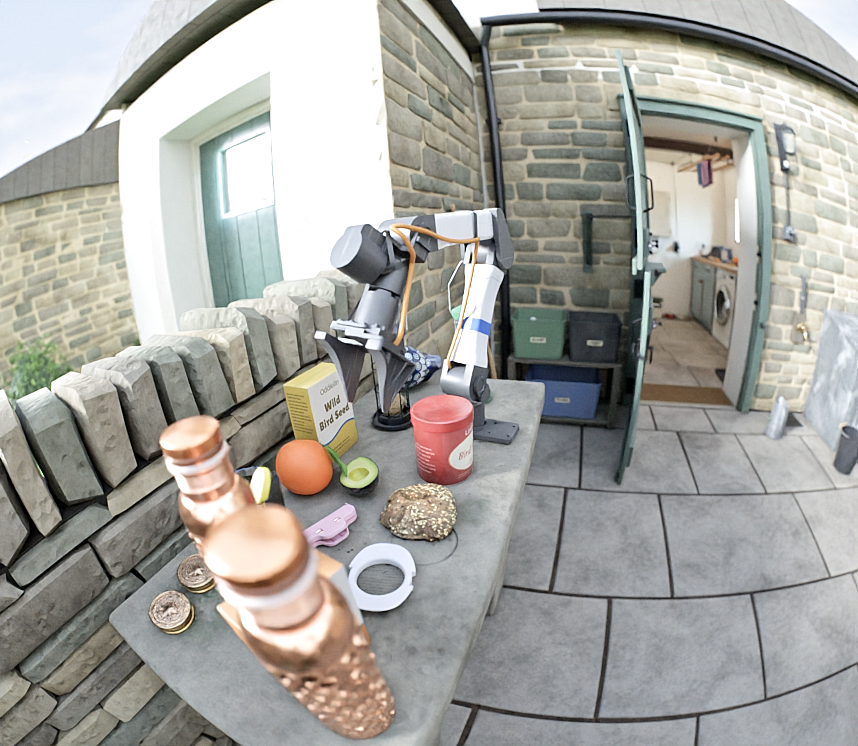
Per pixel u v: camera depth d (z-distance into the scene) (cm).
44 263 230.8
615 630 91.4
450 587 42.2
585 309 234.1
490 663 90.0
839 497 96.0
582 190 206.8
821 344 153.3
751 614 72.9
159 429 49.0
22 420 31.0
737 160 171.5
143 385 45.8
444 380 73.5
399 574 44.9
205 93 125.5
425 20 121.9
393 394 54.2
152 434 47.5
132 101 153.0
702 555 108.8
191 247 185.5
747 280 190.7
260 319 70.6
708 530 119.9
